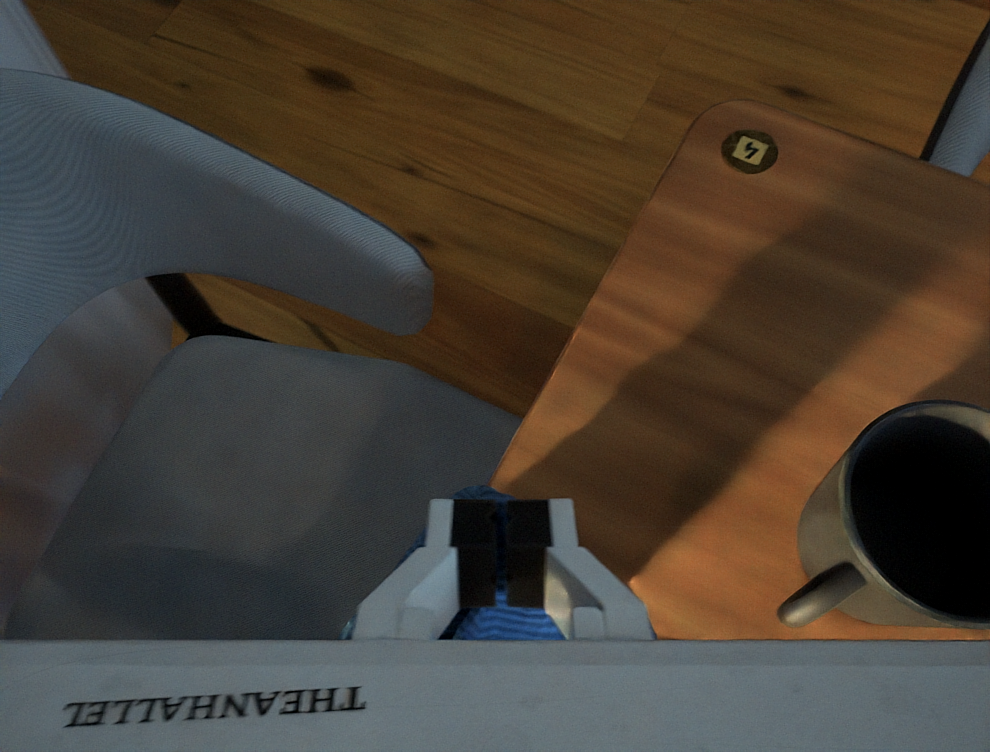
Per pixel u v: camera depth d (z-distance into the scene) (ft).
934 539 1.244
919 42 4.642
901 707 0.390
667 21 4.827
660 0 4.891
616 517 1.316
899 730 0.379
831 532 1.058
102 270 2.100
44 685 0.406
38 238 1.951
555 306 4.178
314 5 5.069
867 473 1.259
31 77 1.726
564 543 0.532
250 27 5.038
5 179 1.813
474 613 0.581
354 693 0.399
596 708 0.391
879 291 1.432
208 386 2.482
